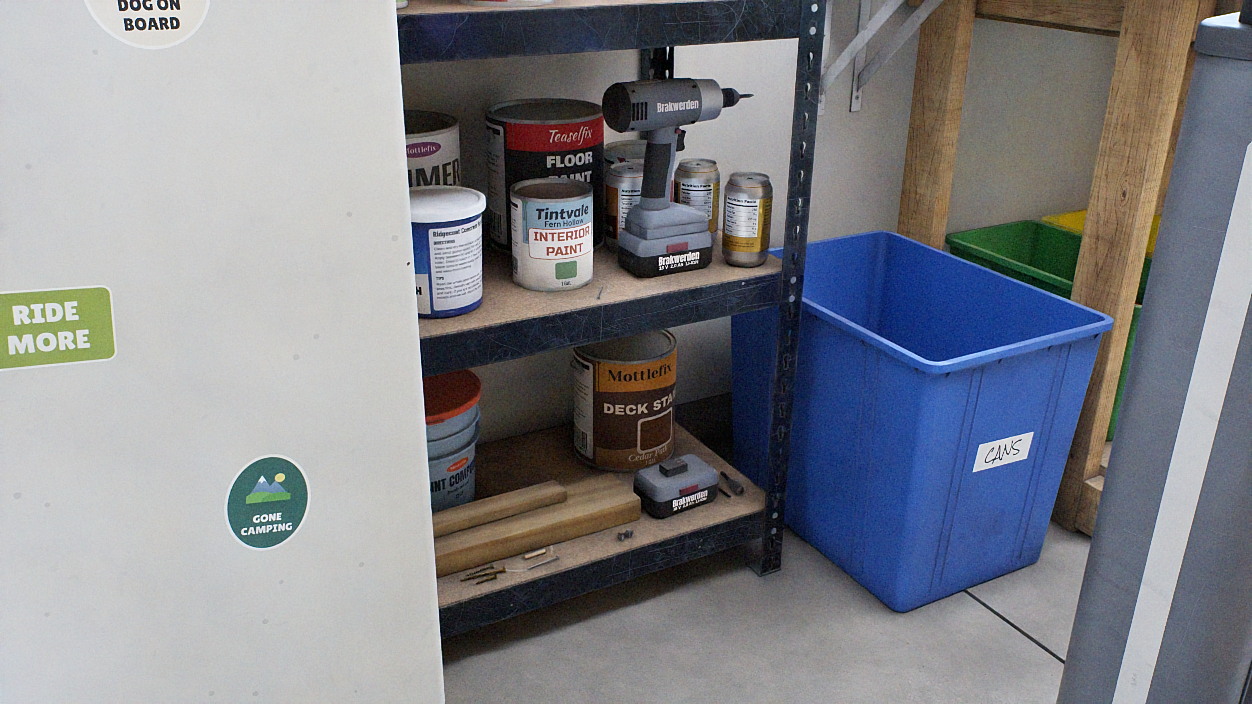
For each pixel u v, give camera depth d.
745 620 1.570
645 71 1.709
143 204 0.749
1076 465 1.758
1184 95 2.161
